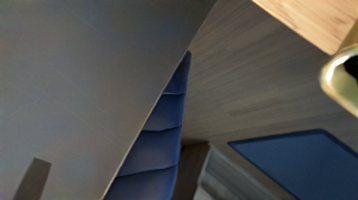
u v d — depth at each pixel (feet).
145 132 2.016
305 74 3.678
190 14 0.975
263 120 4.695
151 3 0.939
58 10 0.810
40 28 0.766
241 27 3.685
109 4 0.880
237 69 4.222
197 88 5.060
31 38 0.745
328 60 0.213
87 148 0.671
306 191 5.372
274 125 4.637
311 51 3.421
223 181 6.595
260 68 3.983
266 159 5.369
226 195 6.631
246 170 6.067
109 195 1.827
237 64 4.155
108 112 0.726
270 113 4.495
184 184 5.799
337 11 0.422
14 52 0.714
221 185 6.693
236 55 4.048
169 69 0.847
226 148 5.911
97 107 0.722
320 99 3.826
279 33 3.468
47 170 0.178
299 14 0.451
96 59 0.781
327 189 5.006
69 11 0.820
